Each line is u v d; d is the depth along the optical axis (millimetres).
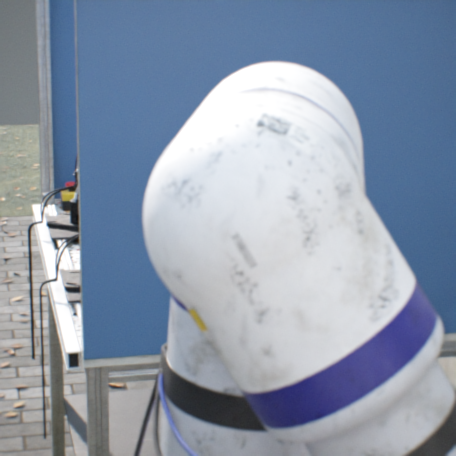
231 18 2173
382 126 2308
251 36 2192
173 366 821
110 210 2224
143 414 3610
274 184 605
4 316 5097
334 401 628
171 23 2149
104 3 2109
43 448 3865
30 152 8491
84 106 2154
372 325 624
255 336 626
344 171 635
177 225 619
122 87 2161
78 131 2179
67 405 3664
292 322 617
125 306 2287
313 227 611
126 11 2123
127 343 2311
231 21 2175
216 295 624
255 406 665
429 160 2354
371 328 624
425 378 655
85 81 2141
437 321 666
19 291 5431
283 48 2214
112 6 2114
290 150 617
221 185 607
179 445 823
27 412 4134
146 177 2222
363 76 2269
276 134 622
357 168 679
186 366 805
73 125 3506
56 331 3637
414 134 2330
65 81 3463
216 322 638
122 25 2128
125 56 2146
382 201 2355
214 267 613
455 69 2311
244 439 797
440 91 2317
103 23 2119
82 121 2161
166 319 2316
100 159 2190
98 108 2161
